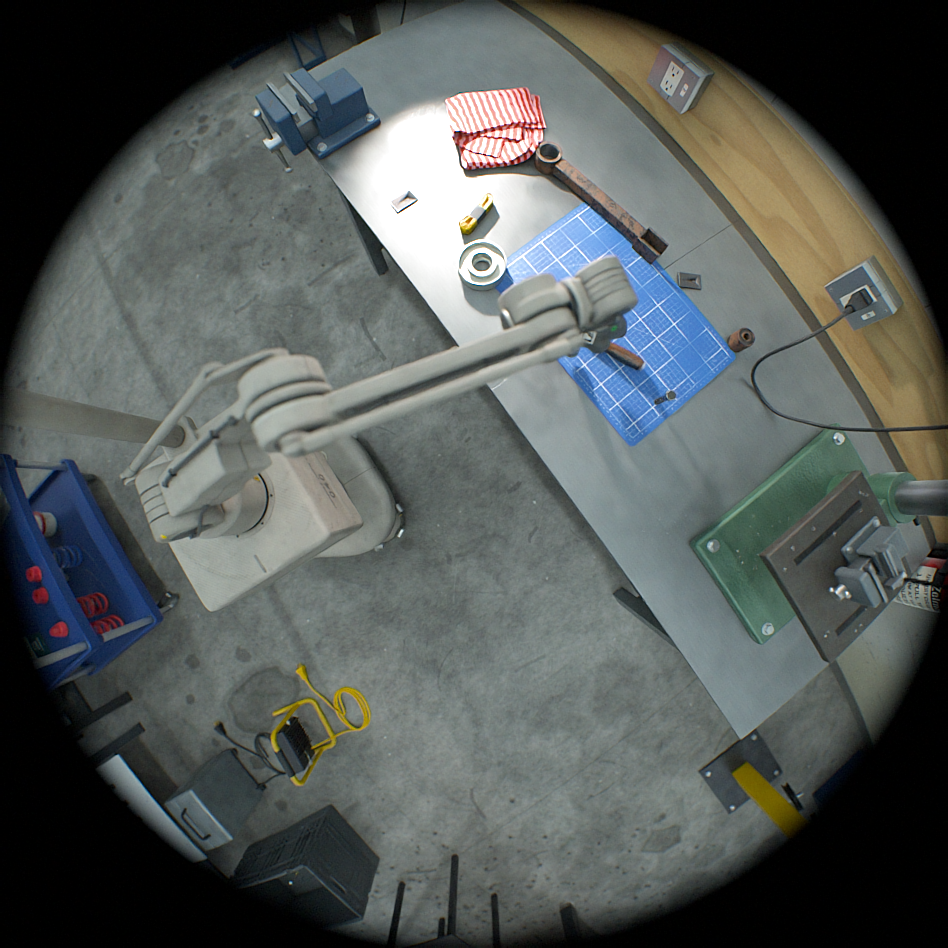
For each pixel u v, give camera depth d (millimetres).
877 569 567
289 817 1650
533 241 822
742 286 824
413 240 823
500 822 1656
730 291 824
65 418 553
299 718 1667
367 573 1691
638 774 1667
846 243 653
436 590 1690
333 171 828
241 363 468
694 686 1682
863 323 681
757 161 703
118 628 1317
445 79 838
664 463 810
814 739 1674
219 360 1718
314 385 467
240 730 1663
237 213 1742
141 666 1669
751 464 811
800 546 606
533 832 1655
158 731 1658
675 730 1675
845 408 817
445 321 817
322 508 898
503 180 829
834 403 817
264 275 1732
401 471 1706
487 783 1663
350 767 1661
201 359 1718
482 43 843
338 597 1687
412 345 1725
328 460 1445
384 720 1670
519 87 838
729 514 785
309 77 699
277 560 857
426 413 1715
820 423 815
